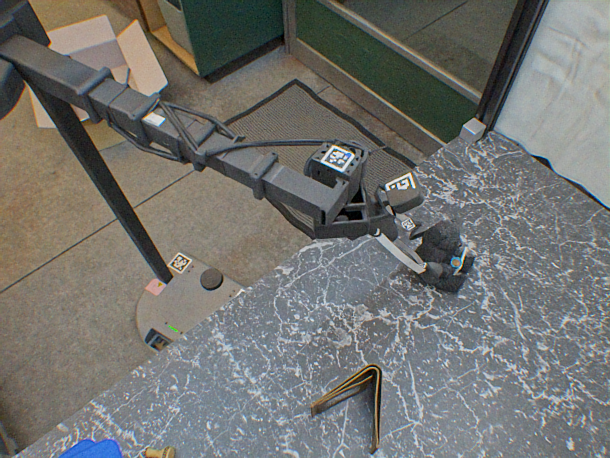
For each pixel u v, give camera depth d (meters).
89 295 1.650
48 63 0.652
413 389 0.780
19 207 1.857
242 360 0.810
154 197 1.872
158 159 1.977
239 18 2.049
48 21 2.511
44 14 2.546
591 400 0.765
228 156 0.563
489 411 0.759
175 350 0.821
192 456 0.731
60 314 1.613
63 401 1.459
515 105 1.002
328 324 0.842
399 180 0.671
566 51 0.855
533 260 0.904
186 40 2.107
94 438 0.746
